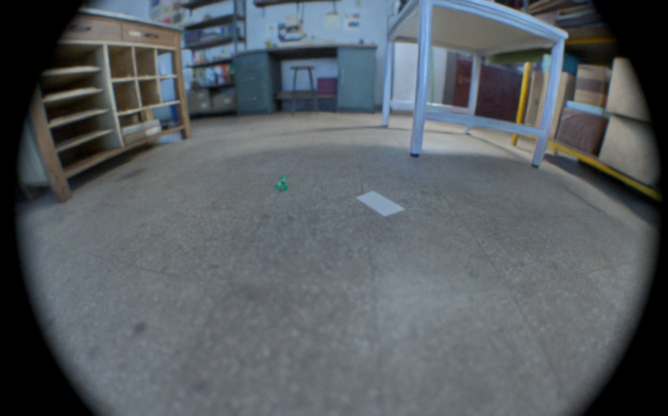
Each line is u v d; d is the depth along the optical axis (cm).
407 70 232.9
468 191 68.1
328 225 51.0
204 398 17.9
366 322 29.2
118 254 37.4
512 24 65.6
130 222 49.2
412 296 33.0
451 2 65.6
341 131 153.3
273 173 80.2
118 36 71.0
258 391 19.8
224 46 273.1
